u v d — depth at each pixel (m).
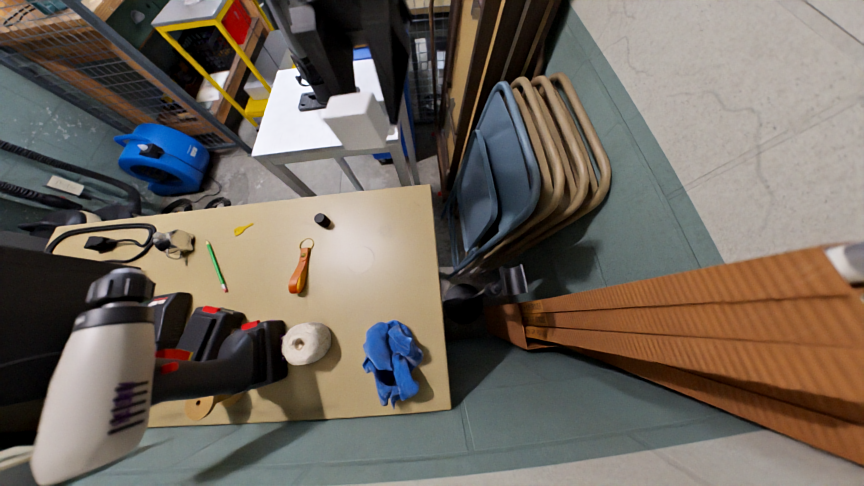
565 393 0.364
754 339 0.159
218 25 1.070
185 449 0.280
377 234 0.459
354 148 0.232
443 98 1.270
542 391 0.385
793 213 0.205
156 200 1.563
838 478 0.143
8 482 0.190
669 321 0.228
